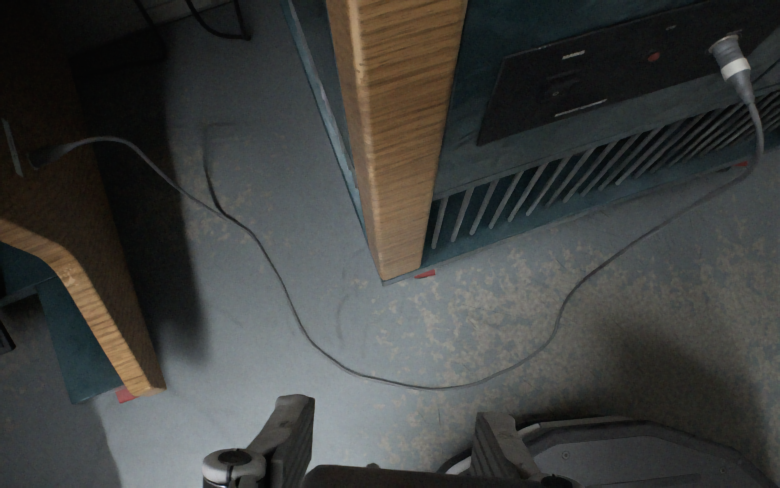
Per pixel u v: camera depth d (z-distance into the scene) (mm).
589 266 925
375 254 666
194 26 915
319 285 895
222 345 878
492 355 904
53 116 676
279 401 217
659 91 442
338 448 877
